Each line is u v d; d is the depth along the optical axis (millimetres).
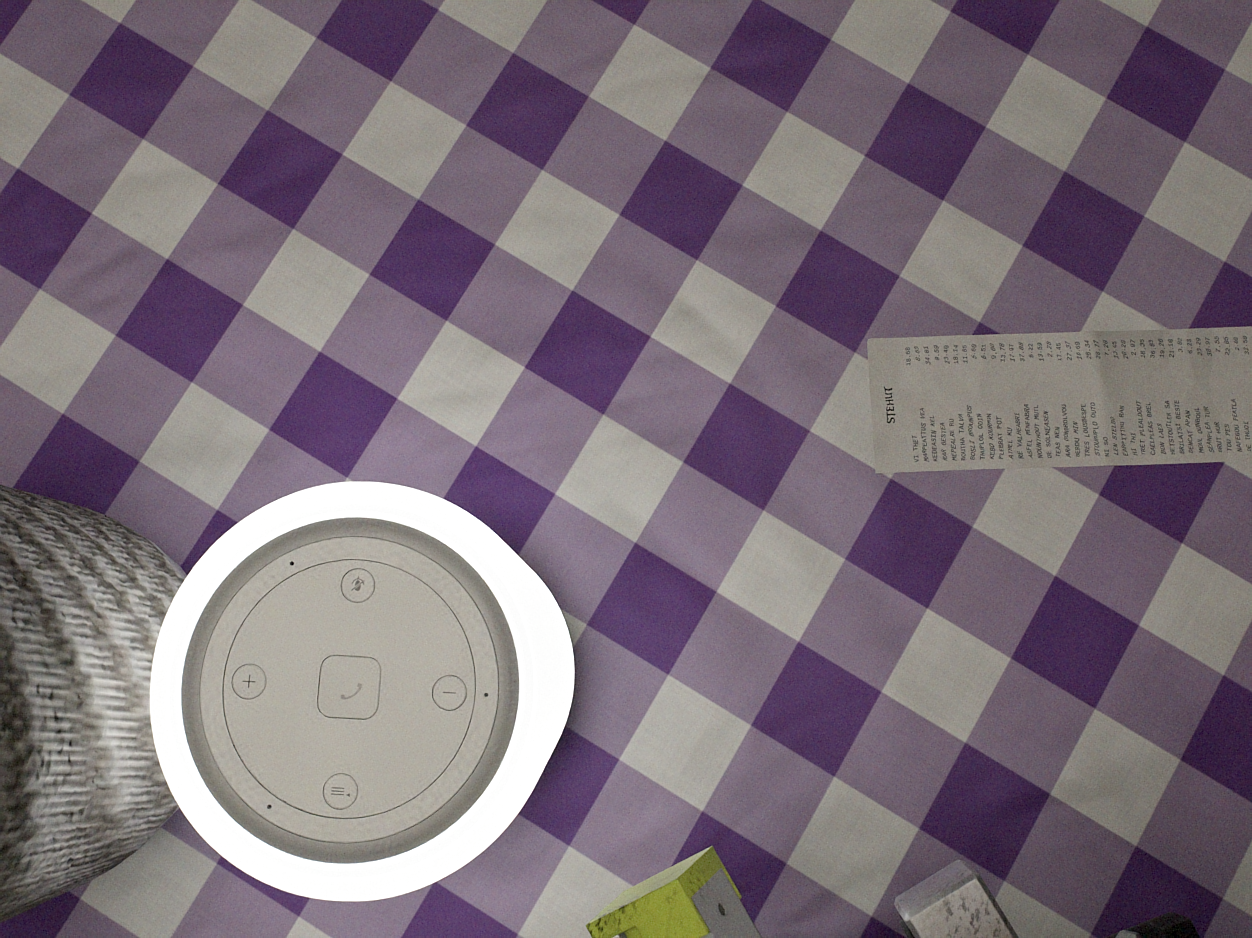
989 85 536
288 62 535
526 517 506
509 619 331
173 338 517
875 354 516
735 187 528
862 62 537
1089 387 514
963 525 507
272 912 483
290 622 329
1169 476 510
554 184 528
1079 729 495
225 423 512
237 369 515
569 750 493
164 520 505
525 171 529
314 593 330
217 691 326
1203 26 540
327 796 322
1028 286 522
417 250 523
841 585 503
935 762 493
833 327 519
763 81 535
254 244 523
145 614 390
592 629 500
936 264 523
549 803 489
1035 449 511
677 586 503
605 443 511
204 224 524
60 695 316
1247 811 490
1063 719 495
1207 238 526
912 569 504
